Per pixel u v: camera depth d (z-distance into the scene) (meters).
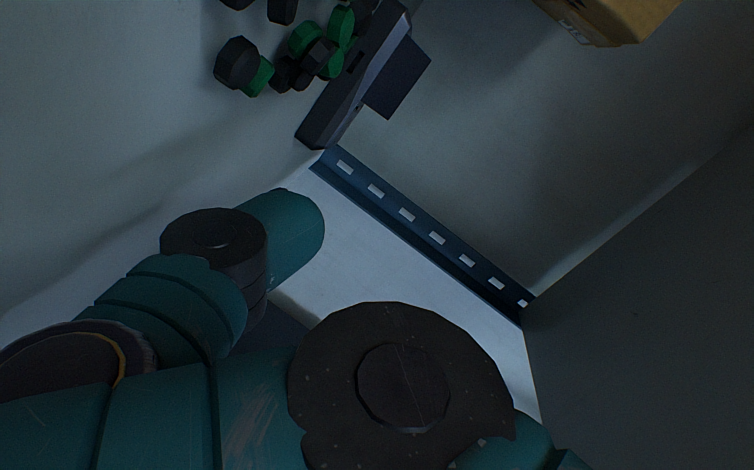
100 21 0.072
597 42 0.316
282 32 0.147
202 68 0.114
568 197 0.490
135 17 0.079
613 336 0.365
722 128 0.424
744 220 0.326
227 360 0.051
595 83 0.434
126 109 0.096
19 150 0.075
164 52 0.094
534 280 0.546
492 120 0.474
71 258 0.119
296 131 0.276
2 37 0.059
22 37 0.062
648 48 0.411
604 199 0.481
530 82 0.448
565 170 0.478
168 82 0.104
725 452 0.238
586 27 0.301
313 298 0.647
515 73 0.448
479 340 0.607
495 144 0.484
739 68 0.400
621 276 0.405
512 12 0.425
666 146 0.443
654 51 0.410
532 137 0.471
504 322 0.584
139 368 0.080
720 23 0.389
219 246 0.116
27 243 0.096
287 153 0.303
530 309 0.505
